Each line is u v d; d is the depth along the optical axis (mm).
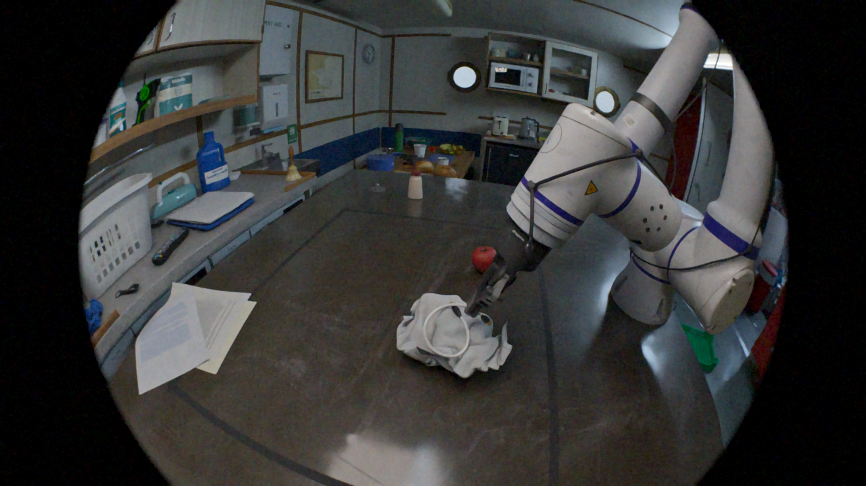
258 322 525
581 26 1693
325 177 2427
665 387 399
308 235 861
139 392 276
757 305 1596
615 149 266
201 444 262
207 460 242
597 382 439
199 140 1067
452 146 2559
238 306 554
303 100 1851
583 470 294
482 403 417
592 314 606
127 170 662
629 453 299
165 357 378
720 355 1314
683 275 416
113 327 335
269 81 1445
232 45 847
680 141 2295
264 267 696
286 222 934
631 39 1538
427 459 329
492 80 2449
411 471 311
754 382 911
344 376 446
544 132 2904
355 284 669
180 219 751
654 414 353
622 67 2283
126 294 432
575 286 702
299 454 307
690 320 1716
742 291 294
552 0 1312
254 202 969
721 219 313
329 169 2379
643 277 569
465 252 824
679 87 309
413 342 481
